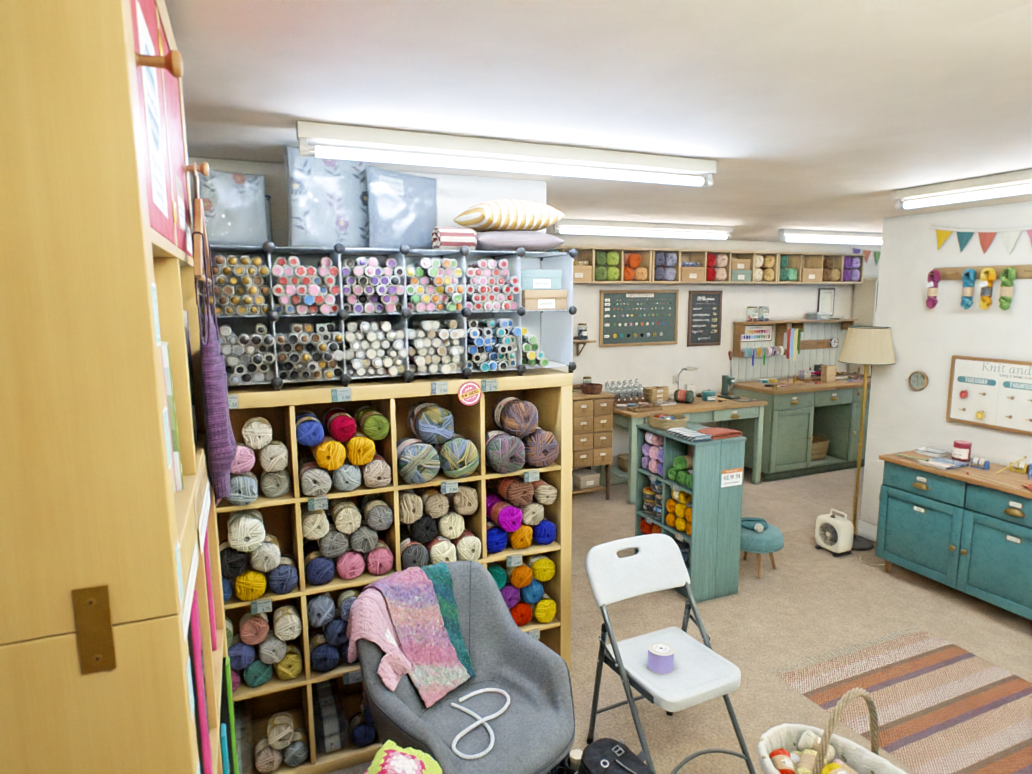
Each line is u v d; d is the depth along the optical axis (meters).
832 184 3.055
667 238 6.050
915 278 4.312
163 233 0.811
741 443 3.777
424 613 2.241
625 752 2.156
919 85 1.586
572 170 2.256
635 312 6.010
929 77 1.526
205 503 1.081
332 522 2.493
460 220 2.591
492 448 2.528
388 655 2.024
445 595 2.326
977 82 1.564
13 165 0.566
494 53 1.359
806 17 1.188
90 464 0.620
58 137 0.576
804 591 3.943
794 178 2.887
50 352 0.595
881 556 4.168
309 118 1.853
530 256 2.791
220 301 2.097
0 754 0.623
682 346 6.287
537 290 2.558
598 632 3.484
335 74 1.483
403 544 2.526
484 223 2.446
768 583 4.055
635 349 6.077
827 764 1.784
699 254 6.039
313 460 2.448
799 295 6.796
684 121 1.911
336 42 1.294
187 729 0.689
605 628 2.451
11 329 0.581
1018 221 3.719
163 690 0.674
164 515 0.652
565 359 2.704
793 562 4.366
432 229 2.499
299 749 2.421
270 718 2.470
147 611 0.658
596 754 2.135
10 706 0.621
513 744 1.965
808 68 1.461
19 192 0.570
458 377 2.548
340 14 1.164
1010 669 3.115
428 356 2.418
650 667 2.378
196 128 1.955
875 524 4.713
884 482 4.114
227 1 1.109
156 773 0.683
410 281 2.364
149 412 0.634
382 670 1.998
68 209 0.586
